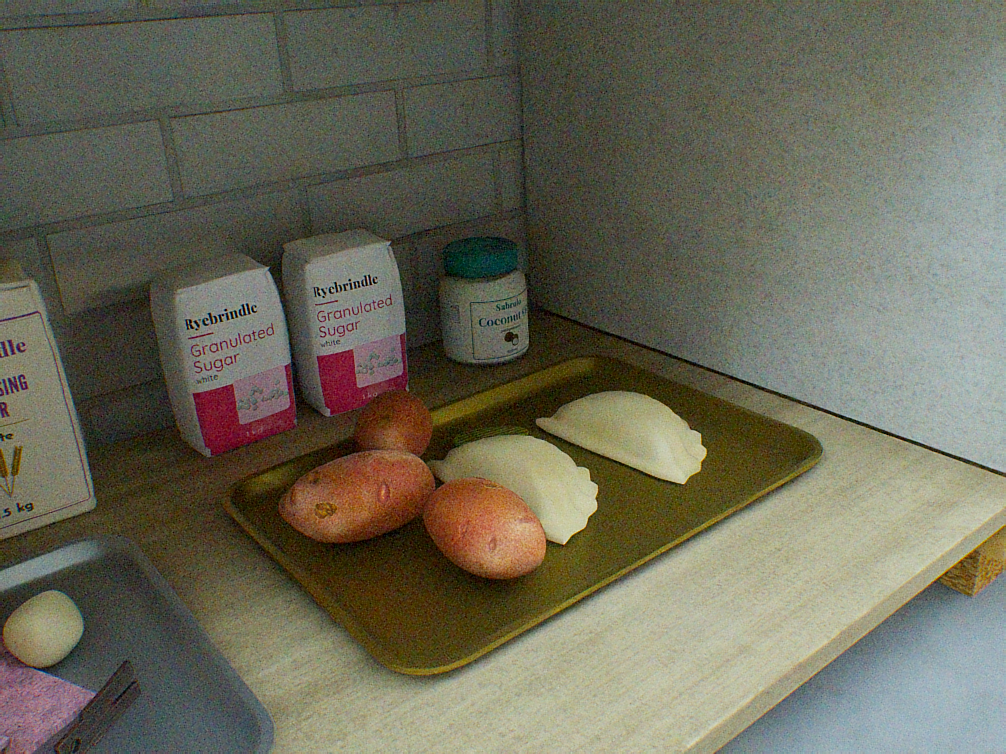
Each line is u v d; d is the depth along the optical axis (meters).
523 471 0.635
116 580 0.593
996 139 0.604
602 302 0.953
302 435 0.777
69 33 0.694
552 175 0.958
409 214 0.927
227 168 0.798
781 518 0.627
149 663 0.519
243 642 0.535
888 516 0.623
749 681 0.486
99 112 0.722
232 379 0.732
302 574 0.563
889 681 0.645
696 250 0.833
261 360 0.744
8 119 0.684
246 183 0.812
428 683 0.496
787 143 0.728
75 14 0.693
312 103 0.830
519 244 1.029
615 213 0.901
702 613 0.539
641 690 0.484
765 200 0.759
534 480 0.627
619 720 0.465
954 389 0.676
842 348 0.741
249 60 0.784
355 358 0.794
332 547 0.617
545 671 0.501
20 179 0.700
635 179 0.867
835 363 0.750
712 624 0.530
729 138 0.770
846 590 0.553
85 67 0.707
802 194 0.730
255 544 0.628
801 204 0.733
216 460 0.743
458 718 0.472
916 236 0.666
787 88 0.714
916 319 0.684
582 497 0.641
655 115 0.826
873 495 0.648
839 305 0.732
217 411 0.732
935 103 0.628
